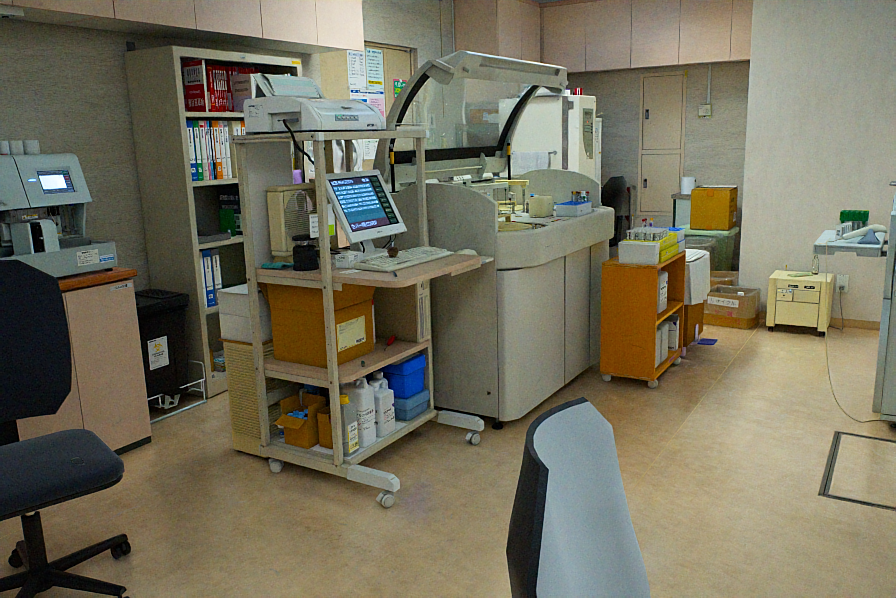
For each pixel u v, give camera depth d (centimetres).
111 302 316.5
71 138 359.1
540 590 67.5
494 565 234.6
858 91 469.8
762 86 498.1
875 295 486.8
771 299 488.5
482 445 326.0
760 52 494.8
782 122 495.9
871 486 278.7
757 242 518.8
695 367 424.5
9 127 334.1
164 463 317.2
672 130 687.5
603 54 663.7
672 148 690.6
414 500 278.3
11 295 225.8
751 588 219.0
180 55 363.1
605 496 95.0
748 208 517.6
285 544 250.5
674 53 631.8
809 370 413.4
